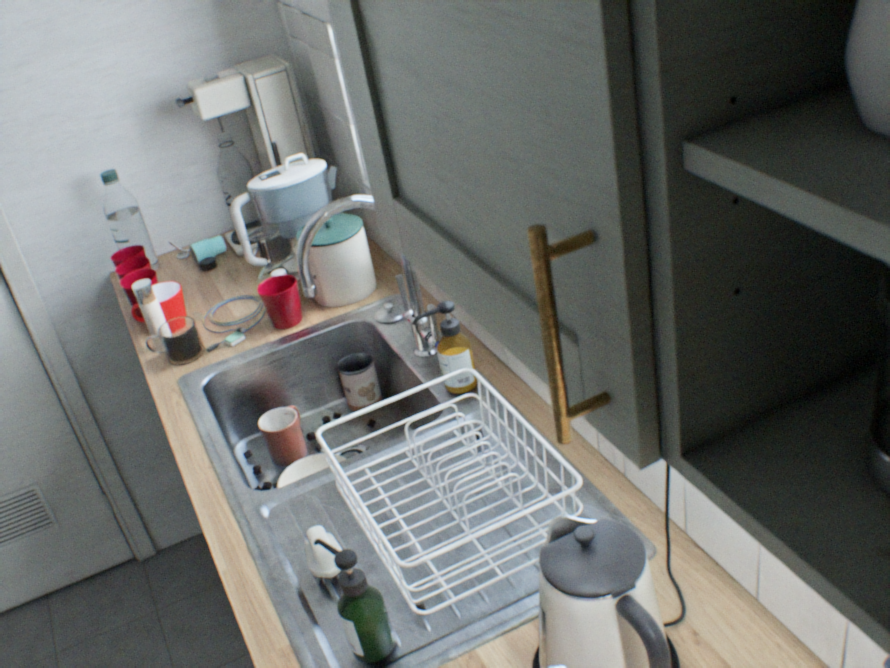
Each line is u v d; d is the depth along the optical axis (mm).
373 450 1621
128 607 2678
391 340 1914
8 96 2164
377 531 1273
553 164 637
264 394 1990
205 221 2501
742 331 623
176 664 2467
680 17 500
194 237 2506
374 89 919
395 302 2042
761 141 514
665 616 1219
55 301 2416
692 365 616
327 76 2162
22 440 2534
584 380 700
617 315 614
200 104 2194
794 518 581
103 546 2780
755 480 616
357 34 889
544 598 1049
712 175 520
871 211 428
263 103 2236
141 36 2237
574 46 540
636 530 1354
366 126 968
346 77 969
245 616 1346
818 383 682
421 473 1558
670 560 1299
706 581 1256
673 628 1200
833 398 670
